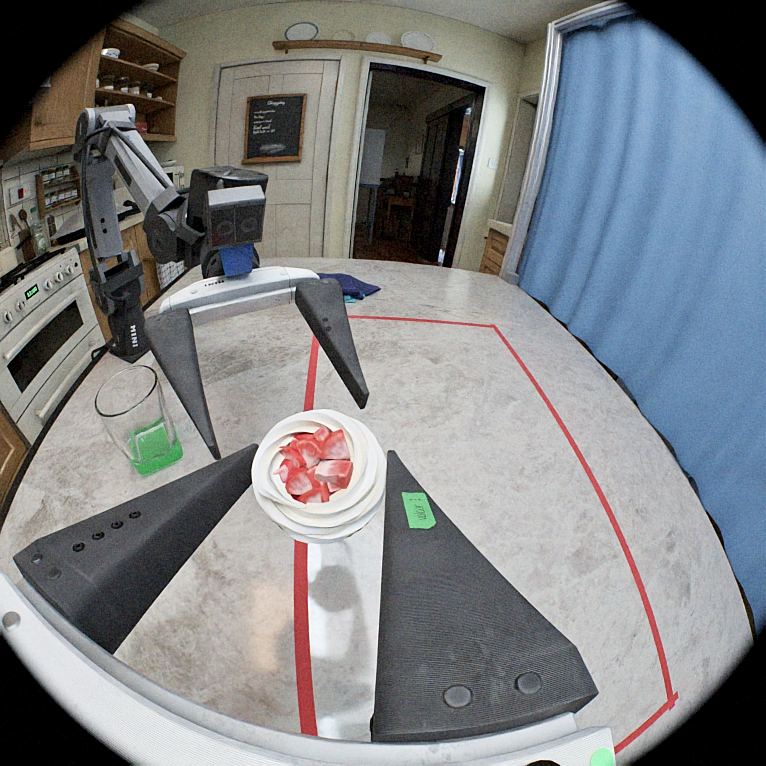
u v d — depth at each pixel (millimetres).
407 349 516
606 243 528
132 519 63
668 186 310
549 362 552
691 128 188
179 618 161
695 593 169
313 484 124
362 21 985
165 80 908
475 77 1346
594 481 327
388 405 403
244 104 1346
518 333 631
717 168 179
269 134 1548
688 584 183
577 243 629
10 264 421
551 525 278
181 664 129
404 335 552
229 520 248
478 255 2427
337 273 721
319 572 226
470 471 332
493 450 360
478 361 515
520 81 1342
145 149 208
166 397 357
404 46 1144
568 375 525
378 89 3088
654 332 446
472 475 327
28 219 488
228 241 185
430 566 60
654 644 139
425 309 655
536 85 1208
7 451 366
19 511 152
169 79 918
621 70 256
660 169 313
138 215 1010
